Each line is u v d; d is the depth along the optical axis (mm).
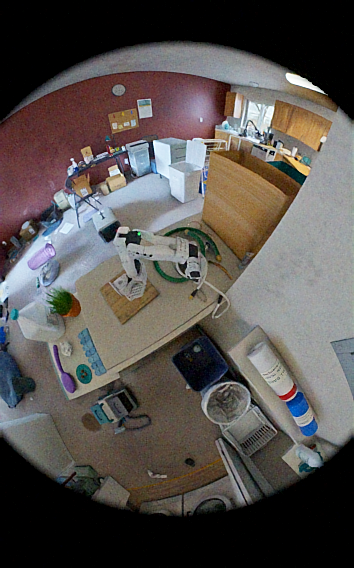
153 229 1860
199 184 2068
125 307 459
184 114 1969
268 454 430
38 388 902
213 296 485
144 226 1893
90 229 1939
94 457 589
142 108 1518
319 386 192
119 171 2437
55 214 2033
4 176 866
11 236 1747
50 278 1477
